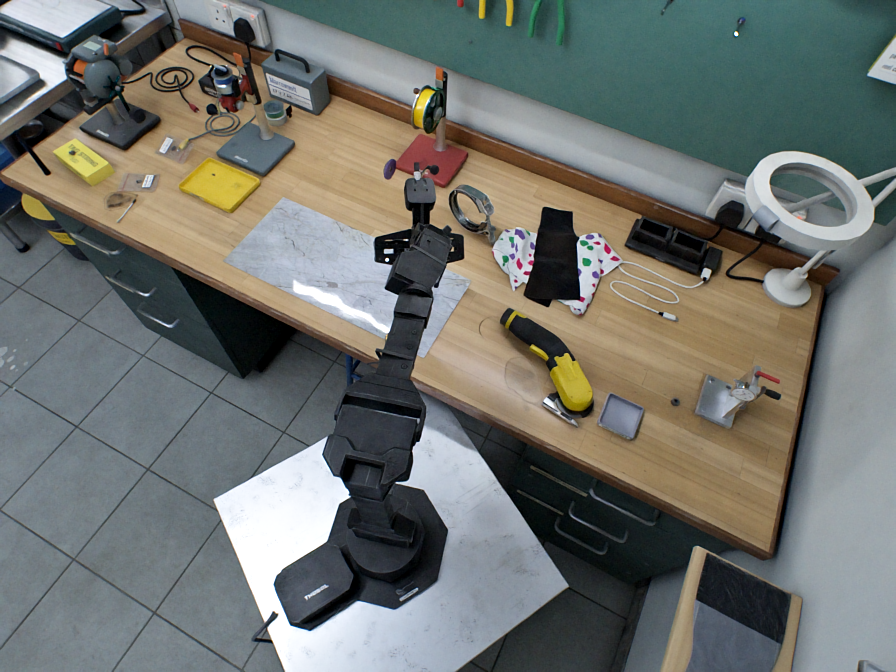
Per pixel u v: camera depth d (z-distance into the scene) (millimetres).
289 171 1330
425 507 1008
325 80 1402
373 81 1406
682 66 998
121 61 1270
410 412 656
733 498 973
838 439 945
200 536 1649
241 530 982
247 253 1197
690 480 986
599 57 1057
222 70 1141
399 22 1204
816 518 902
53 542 1623
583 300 1159
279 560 959
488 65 1182
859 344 1022
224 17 1429
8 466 1729
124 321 2012
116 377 1898
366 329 1113
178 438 1799
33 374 1890
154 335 1988
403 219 1269
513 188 1335
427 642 906
